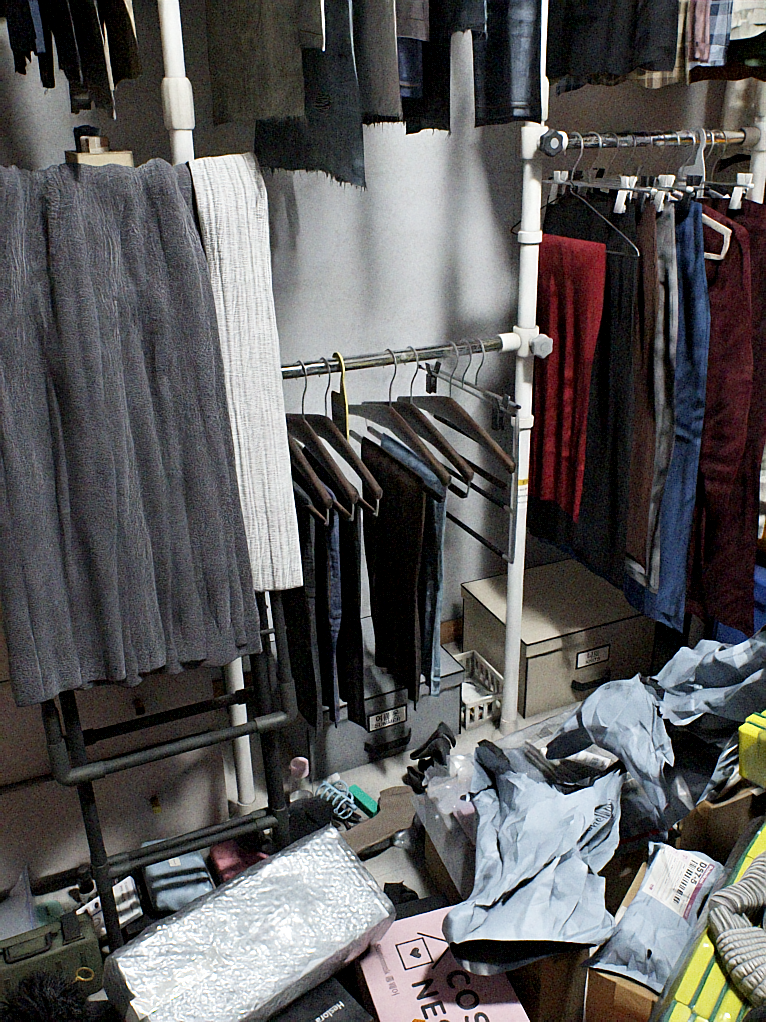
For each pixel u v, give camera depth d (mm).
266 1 1172
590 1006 1211
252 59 1260
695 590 1804
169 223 1201
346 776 1911
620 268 1557
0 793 1494
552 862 1225
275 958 1164
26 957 1356
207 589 1313
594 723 1373
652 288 1550
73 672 1248
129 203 1193
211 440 1273
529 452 1868
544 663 2045
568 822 1263
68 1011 1107
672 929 1192
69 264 1153
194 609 1310
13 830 1521
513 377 2185
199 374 1247
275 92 1193
